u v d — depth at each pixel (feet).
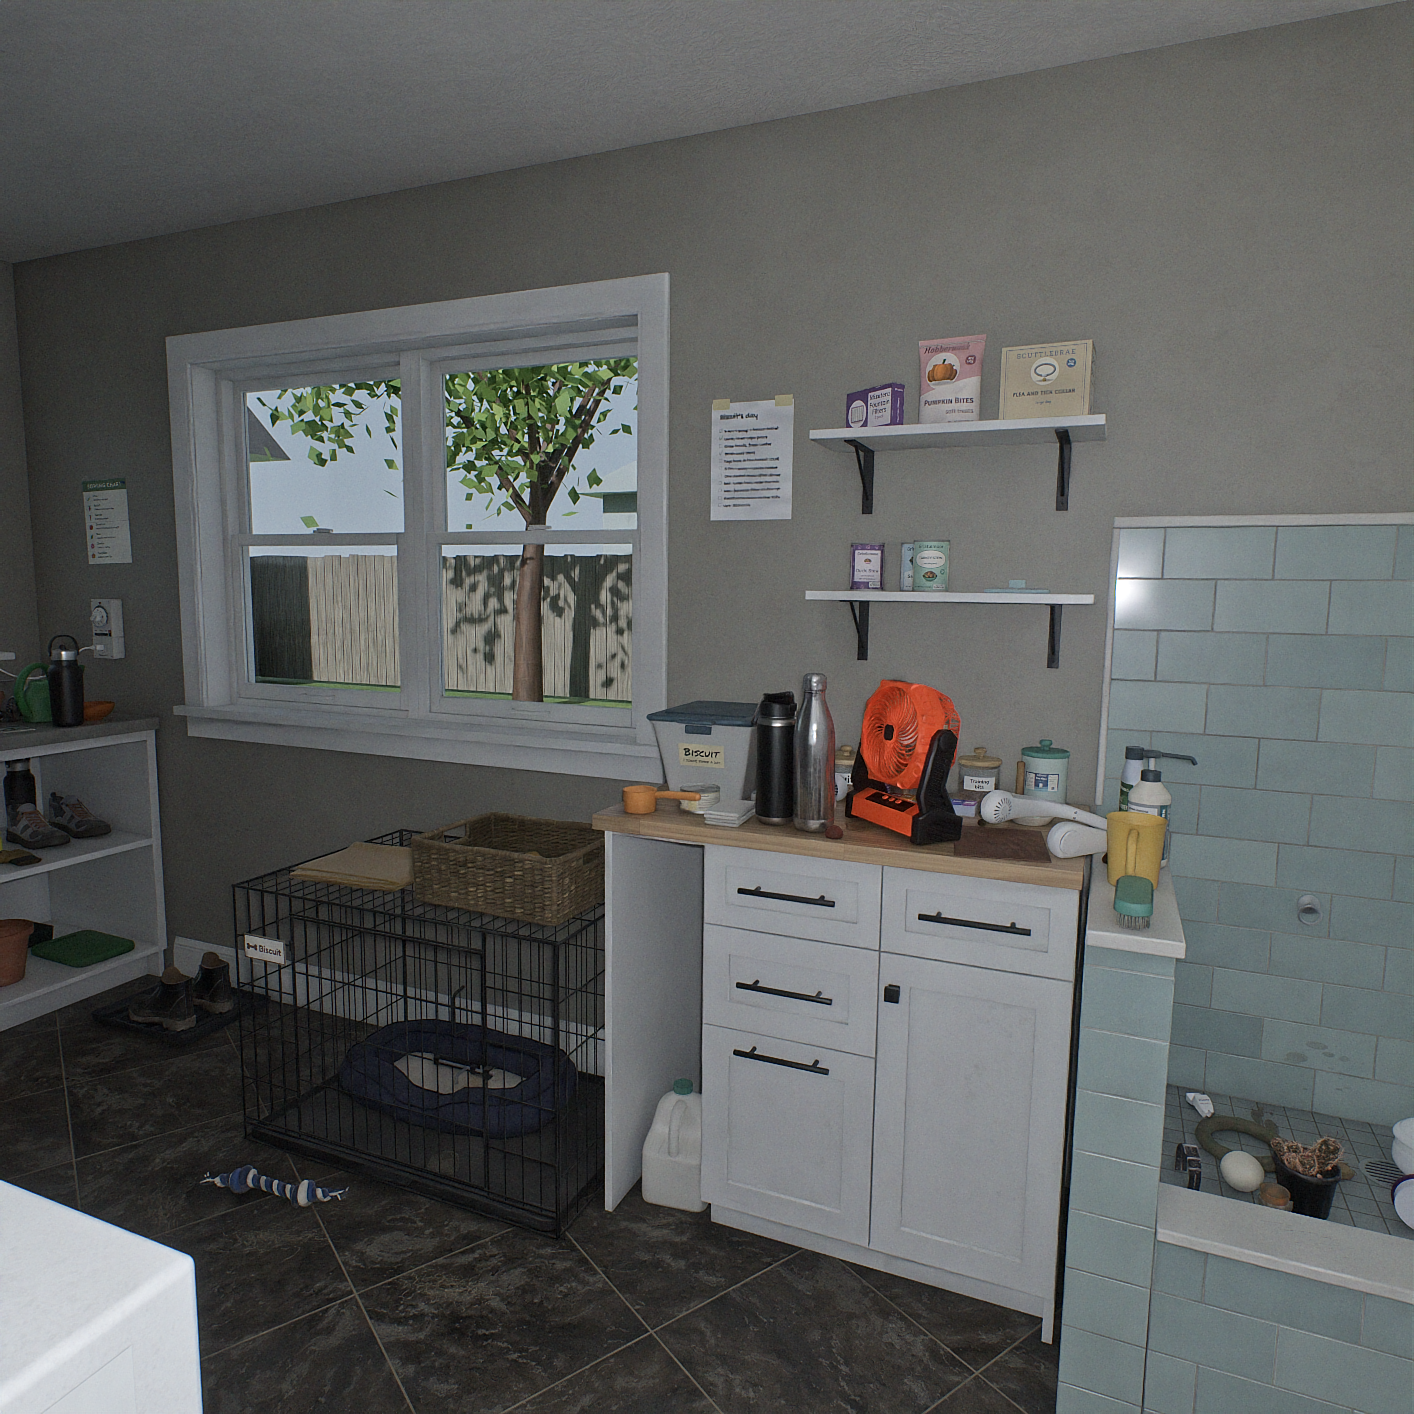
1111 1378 4.878
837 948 5.839
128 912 10.833
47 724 9.735
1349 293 5.886
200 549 9.962
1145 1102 4.675
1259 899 6.407
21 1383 1.209
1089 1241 4.849
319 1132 7.651
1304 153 5.900
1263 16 5.803
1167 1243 4.701
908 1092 5.786
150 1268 1.403
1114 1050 4.702
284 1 5.786
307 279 9.037
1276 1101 6.496
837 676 7.420
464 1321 5.763
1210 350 6.208
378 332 8.730
